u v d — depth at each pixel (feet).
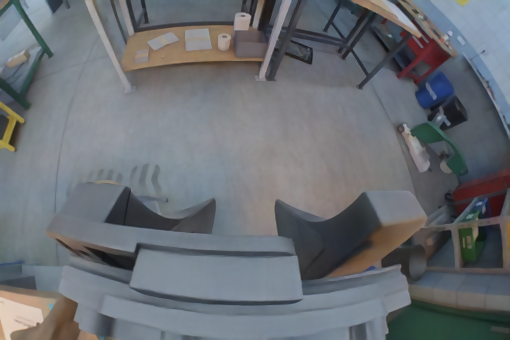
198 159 3.742
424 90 6.409
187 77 4.283
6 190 2.250
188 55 3.663
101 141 3.347
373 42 7.688
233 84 4.497
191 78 4.297
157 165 3.515
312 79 5.221
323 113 4.868
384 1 2.993
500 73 3.014
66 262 2.442
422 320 2.287
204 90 4.264
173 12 5.085
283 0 2.581
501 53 2.624
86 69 3.722
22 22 3.512
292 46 5.531
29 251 2.163
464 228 2.636
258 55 3.982
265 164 4.029
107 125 3.476
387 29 7.816
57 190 2.781
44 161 2.821
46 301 0.422
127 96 3.783
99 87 3.674
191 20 5.070
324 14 7.329
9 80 2.398
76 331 0.401
